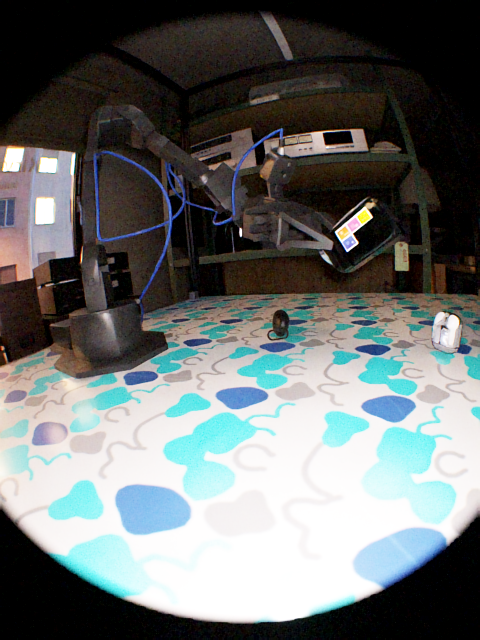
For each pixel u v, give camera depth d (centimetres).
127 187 145.8
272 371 27.1
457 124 129.9
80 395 22.9
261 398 21.7
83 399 22.0
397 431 13.9
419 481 8.9
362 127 94.5
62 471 11.3
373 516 7.9
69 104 77.1
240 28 71.6
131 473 12.6
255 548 7.5
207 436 16.8
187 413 20.0
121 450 14.8
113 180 132.9
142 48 77.0
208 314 62.1
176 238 196.7
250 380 25.5
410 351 26.7
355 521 8.0
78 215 128.9
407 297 61.9
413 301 55.8
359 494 9.7
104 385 25.6
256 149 93.0
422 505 7.2
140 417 19.4
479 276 53.0
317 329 41.0
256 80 146.1
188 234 91.7
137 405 21.4
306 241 28.9
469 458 8.4
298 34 75.5
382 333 35.0
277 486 11.6
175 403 21.7
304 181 107.9
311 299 70.7
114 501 9.9
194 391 23.9
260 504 10.4
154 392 24.0
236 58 111.3
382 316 44.7
